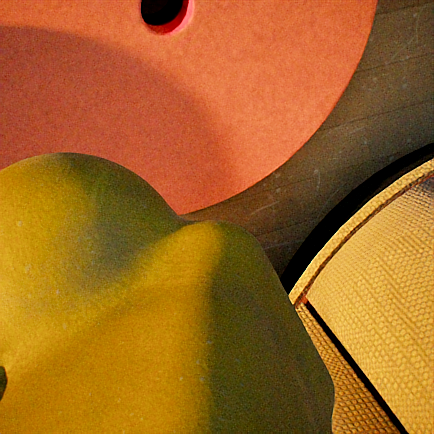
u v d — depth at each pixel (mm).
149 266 65
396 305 208
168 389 50
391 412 230
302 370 69
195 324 55
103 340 58
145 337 56
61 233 63
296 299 279
